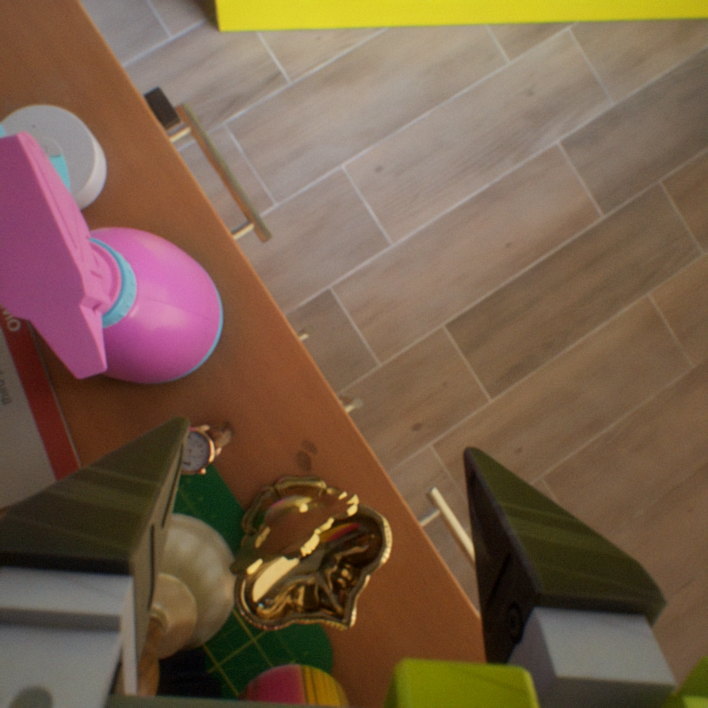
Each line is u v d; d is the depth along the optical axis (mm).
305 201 1346
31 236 167
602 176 1441
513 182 1411
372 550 336
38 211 165
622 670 116
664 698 118
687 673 1457
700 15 1463
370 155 1367
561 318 1424
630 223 1449
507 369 1405
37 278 173
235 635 389
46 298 177
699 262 1472
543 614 124
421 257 1380
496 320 1402
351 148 1361
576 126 1434
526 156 1416
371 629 404
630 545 1441
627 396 1444
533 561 131
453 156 1393
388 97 1374
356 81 1364
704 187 1477
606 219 1441
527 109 1418
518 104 1415
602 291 1438
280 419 397
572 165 1432
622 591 127
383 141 1372
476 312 1396
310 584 340
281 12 1273
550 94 1426
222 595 376
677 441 1460
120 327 246
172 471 149
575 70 1435
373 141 1368
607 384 1437
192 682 380
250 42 1333
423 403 1377
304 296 1344
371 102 1368
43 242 169
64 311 182
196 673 373
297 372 399
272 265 1335
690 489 1463
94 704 101
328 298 1351
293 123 1344
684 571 1459
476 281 1397
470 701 101
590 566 132
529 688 105
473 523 165
